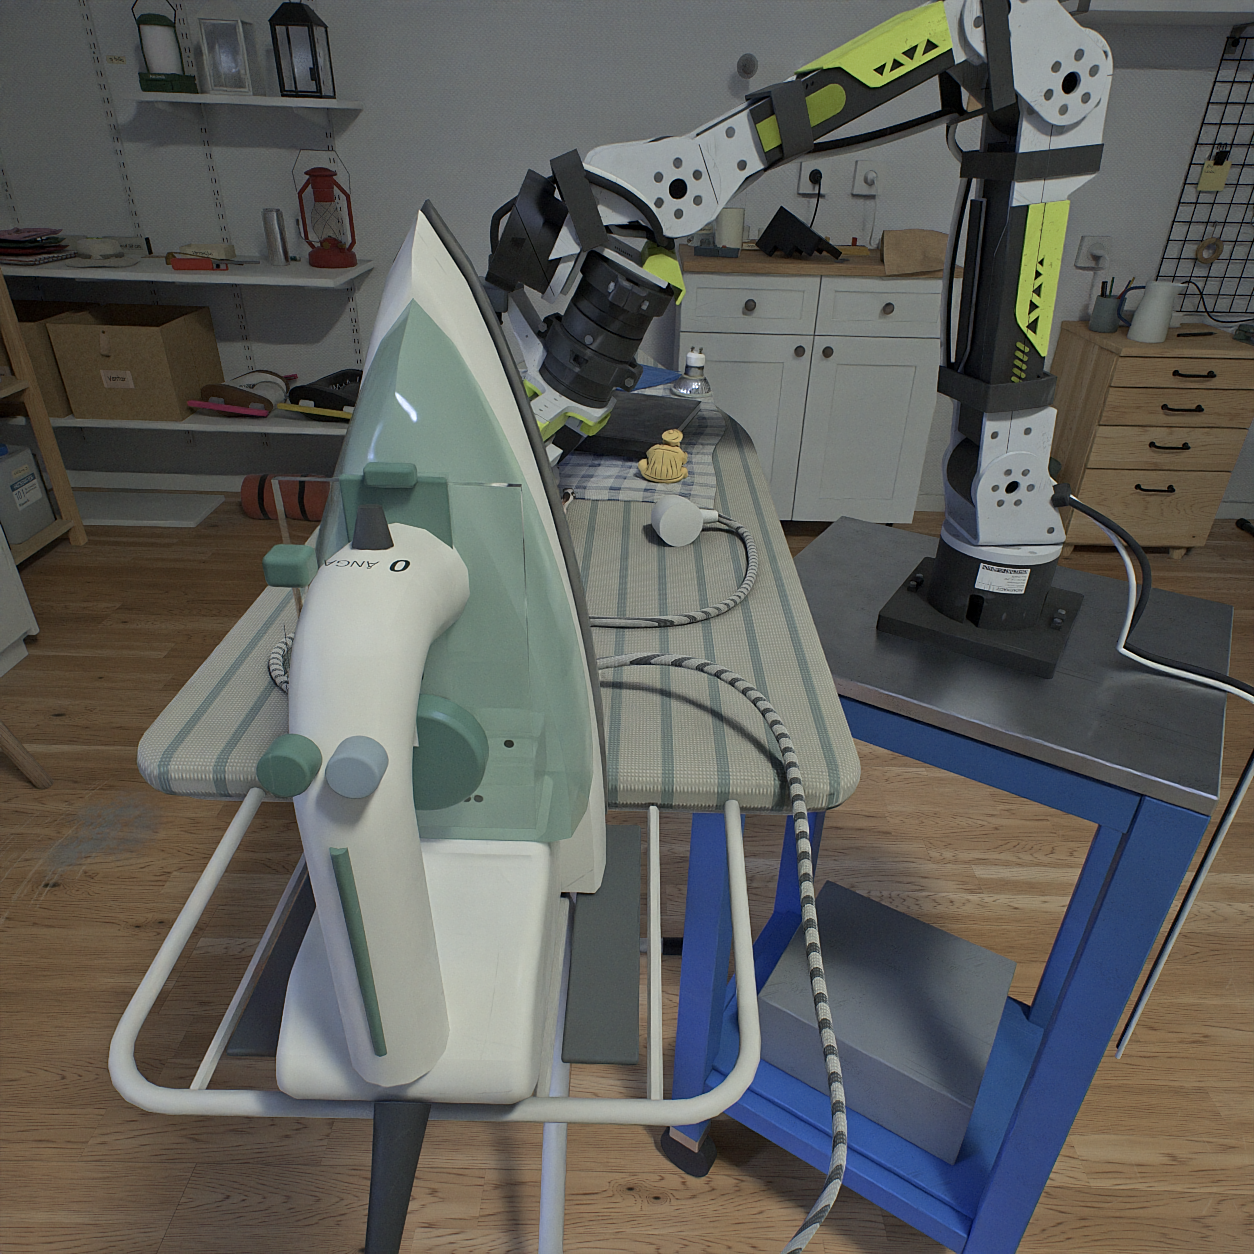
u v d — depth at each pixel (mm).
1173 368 2475
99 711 1958
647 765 445
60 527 2605
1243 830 1713
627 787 440
